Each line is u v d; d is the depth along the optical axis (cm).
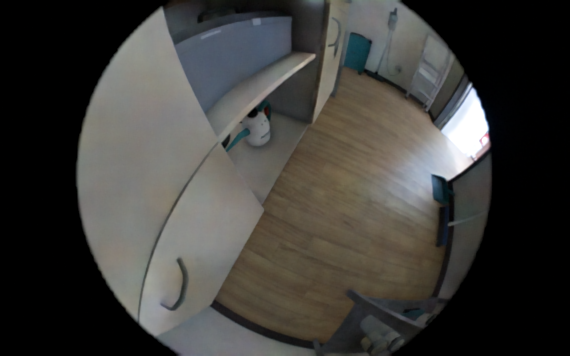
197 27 10.9
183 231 15.2
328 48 37.3
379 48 96.6
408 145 81.9
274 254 55.2
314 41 33.2
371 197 65.4
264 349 22.3
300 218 62.2
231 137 68.5
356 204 64.1
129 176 6.4
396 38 68.9
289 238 58.3
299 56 35.9
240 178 25.9
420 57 66.4
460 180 49.0
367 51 97.6
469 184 36.6
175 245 14.0
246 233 44.0
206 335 18.6
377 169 72.6
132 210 7.1
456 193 51.6
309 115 66.7
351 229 58.9
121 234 5.6
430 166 73.6
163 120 8.1
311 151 77.8
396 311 27.9
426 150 80.8
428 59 59.0
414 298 33.7
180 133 10.5
